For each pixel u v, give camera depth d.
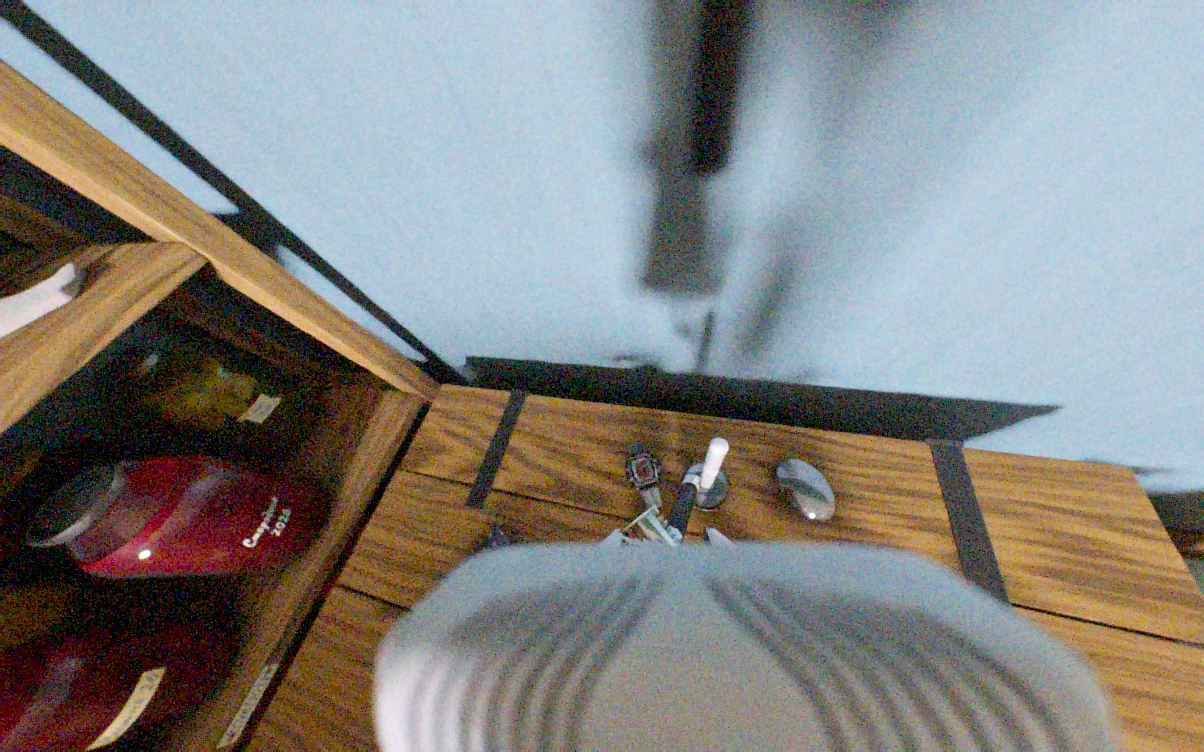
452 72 0.236
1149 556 0.306
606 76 0.218
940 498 0.361
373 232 0.403
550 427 0.502
